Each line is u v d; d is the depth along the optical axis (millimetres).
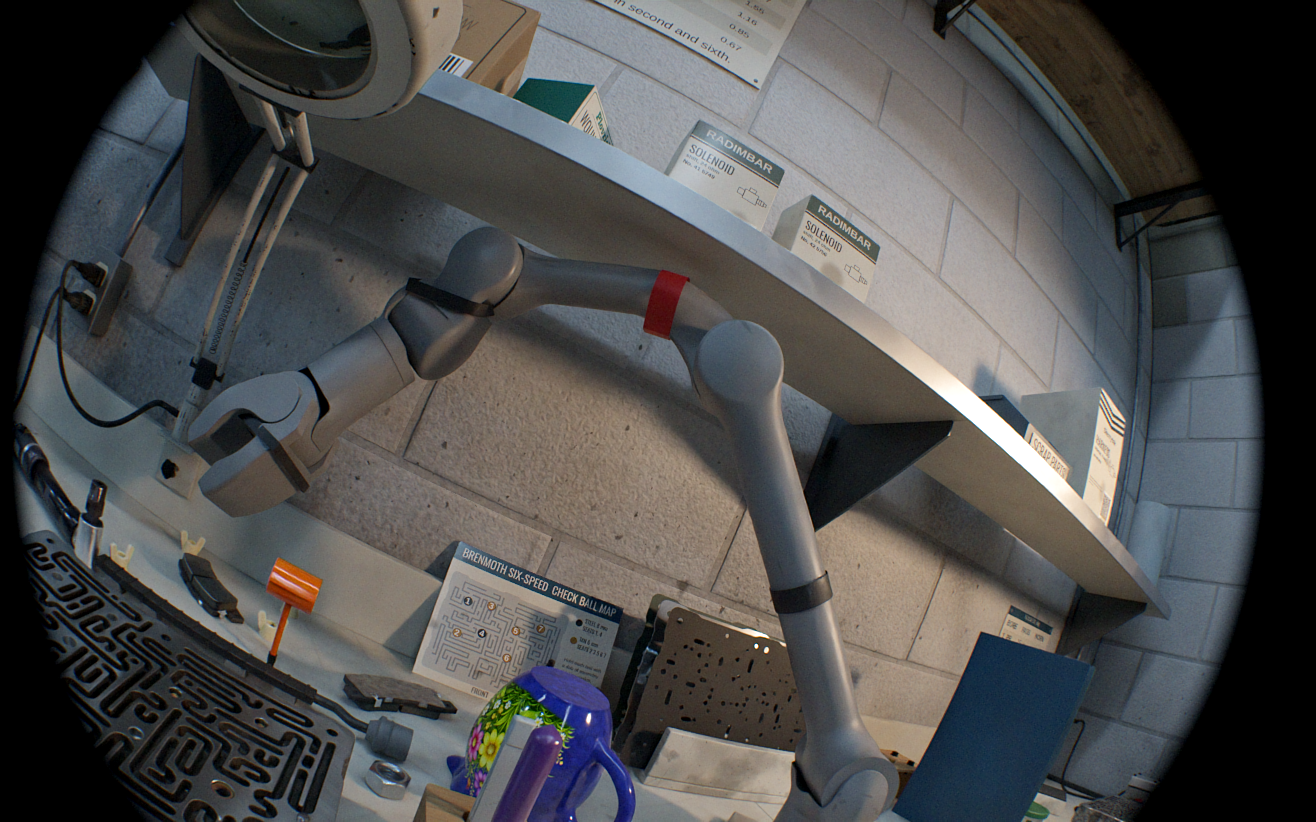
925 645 841
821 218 534
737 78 743
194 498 504
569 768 330
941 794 567
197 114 384
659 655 562
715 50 729
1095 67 791
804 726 608
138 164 468
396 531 604
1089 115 953
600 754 341
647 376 695
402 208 605
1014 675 574
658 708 548
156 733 149
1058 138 1076
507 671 592
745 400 421
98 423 414
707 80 728
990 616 899
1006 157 958
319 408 411
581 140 410
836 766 364
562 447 663
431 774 364
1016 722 536
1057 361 979
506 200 526
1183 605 860
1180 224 1124
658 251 513
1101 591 917
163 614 306
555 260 468
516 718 253
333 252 579
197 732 172
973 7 1001
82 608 173
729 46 736
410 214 608
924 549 834
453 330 450
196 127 397
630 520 687
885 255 816
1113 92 816
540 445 655
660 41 706
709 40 726
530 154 424
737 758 542
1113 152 1000
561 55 661
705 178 490
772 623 749
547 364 658
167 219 497
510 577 632
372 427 597
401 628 581
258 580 528
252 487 378
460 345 468
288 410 381
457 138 432
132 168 464
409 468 613
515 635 611
